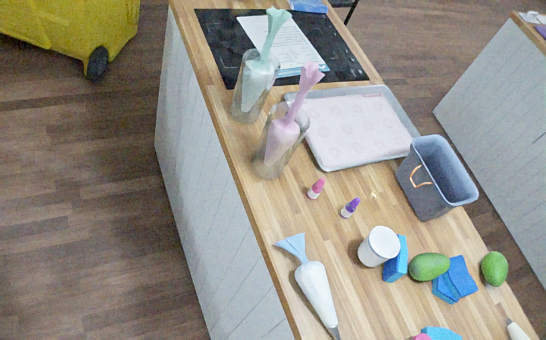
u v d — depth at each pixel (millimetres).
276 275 889
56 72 2164
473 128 2629
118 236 1765
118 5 2138
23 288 1524
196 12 1314
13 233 1629
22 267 1566
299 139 1129
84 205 1796
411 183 1095
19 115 1948
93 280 1628
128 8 2249
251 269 1061
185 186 1581
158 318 1622
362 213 1049
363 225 1029
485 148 2566
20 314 1468
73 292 1576
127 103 2186
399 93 2941
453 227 1114
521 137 2318
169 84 1575
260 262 994
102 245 1721
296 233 961
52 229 1691
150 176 1979
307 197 1028
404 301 938
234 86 1167
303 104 1204
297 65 1301
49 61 2193
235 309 1248
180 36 1336
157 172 2003
